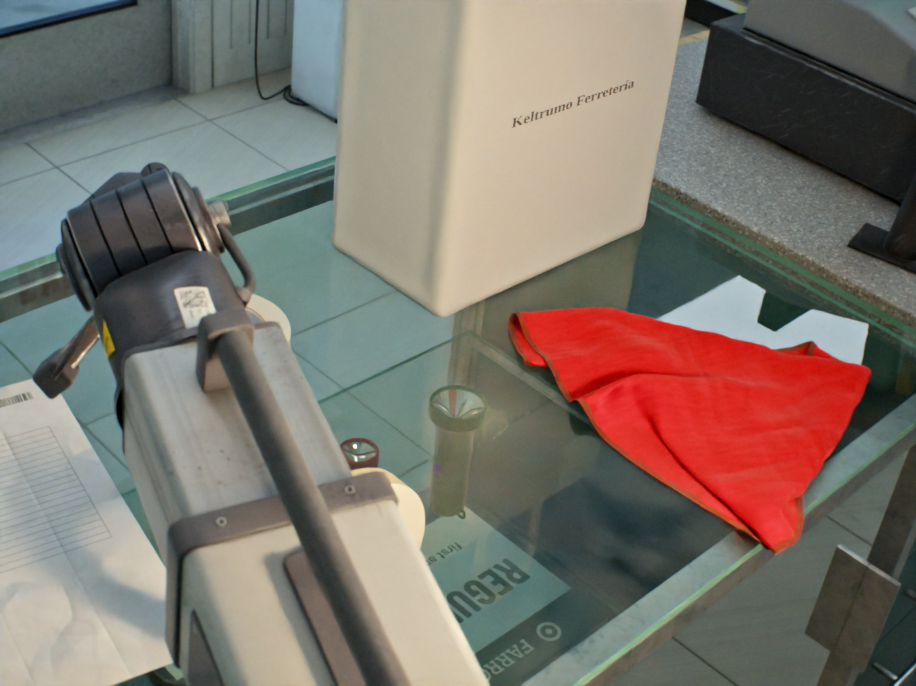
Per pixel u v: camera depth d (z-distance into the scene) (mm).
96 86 3409
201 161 3237
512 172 1034
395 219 1058
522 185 1051
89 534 823
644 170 1170
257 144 3337
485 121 980
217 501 531
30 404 923
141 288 617
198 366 566
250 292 650
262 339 598
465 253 1042
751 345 1051
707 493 912
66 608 770
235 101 3536
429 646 494
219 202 680
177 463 541
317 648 484
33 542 812
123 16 3361
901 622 1524
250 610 490
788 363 1039
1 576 785
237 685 469
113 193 662
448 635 498
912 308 1146
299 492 496
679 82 1511
